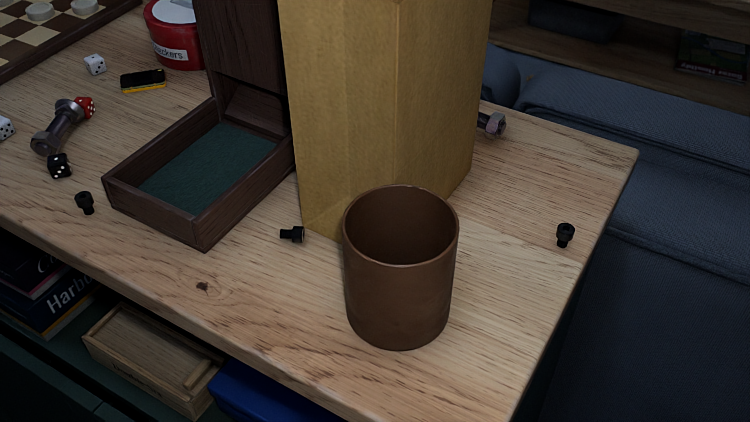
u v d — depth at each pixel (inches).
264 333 17.53
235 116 23.70
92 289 34.70
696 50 85.08
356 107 16.31
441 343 17.28
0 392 42.80
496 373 16.63
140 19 30.05
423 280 15.23
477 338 17.39
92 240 20.01
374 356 17.00
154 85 25.86
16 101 25.35
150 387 30.44
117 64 27.27
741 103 77.51
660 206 27.87
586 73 32.02
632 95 30.78
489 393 16.22
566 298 18.39
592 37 87.32
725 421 30.64
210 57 21.98
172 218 19.22
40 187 21.76
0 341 33.54
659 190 28.60
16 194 21.52
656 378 31.18
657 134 29.42
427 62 15.75
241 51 20.99
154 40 26.52
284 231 19.74
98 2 30.22
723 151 28.41
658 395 31.83
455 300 18.31
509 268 19.15
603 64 83.81
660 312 28.64
